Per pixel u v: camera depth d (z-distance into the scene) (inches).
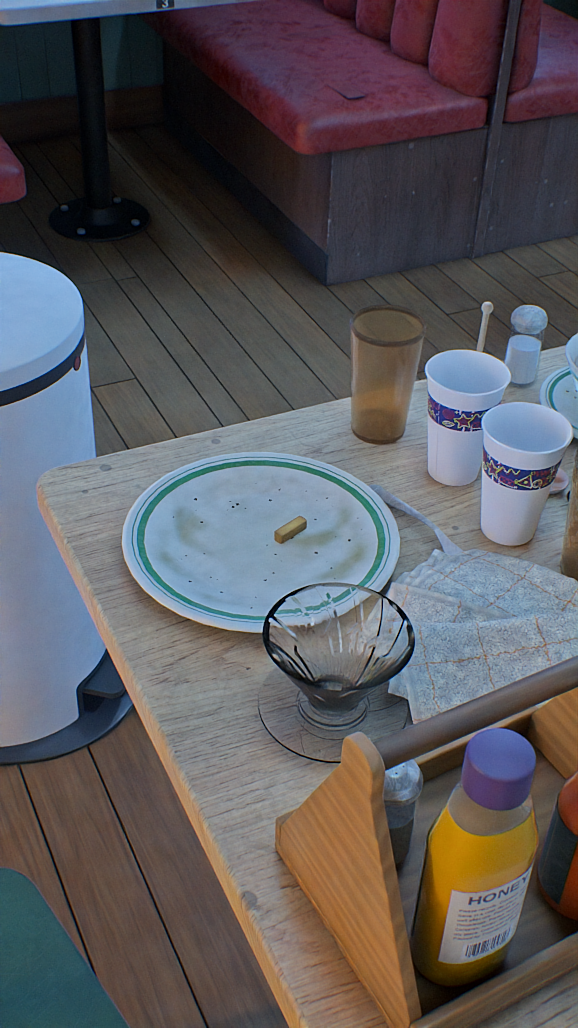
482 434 45.05
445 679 37.41
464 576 40.12
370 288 121.02
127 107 150.70
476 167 120.47
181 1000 61.00
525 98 117.72
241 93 119.43
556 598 39.44
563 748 34.78
